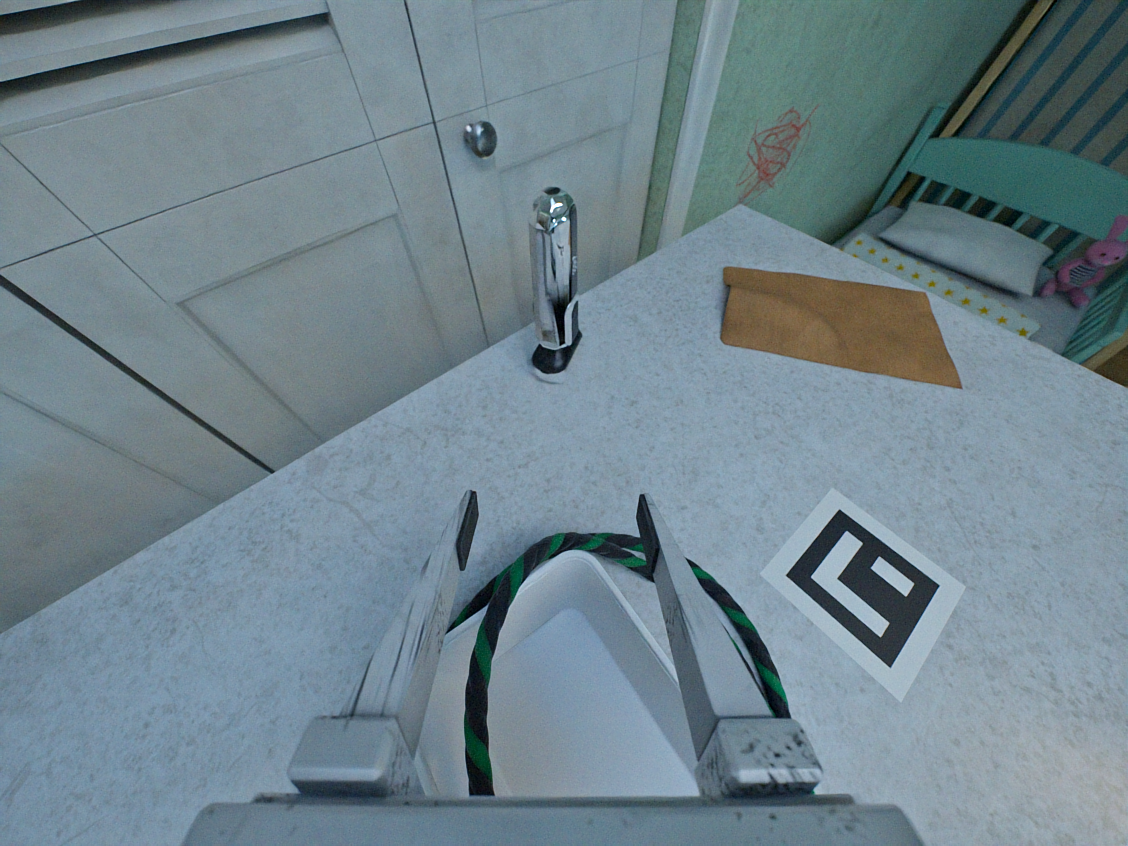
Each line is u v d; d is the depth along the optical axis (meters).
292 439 0.527
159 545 0.288
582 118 0.504
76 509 0.405
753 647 0.237
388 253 0.456
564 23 0.415
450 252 0.504
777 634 0.249
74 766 0.217
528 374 0.373
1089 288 1.188
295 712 0.230
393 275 0.477
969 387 0.355
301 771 0.080
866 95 0.915
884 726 0.221
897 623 0.250
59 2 0.223
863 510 0.293
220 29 0.270
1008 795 0.203
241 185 0.330
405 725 0.096
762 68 0.615
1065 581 0.261
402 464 0.322
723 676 0.102
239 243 0.355
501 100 0.425
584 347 0.391
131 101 0.265
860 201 1.439
